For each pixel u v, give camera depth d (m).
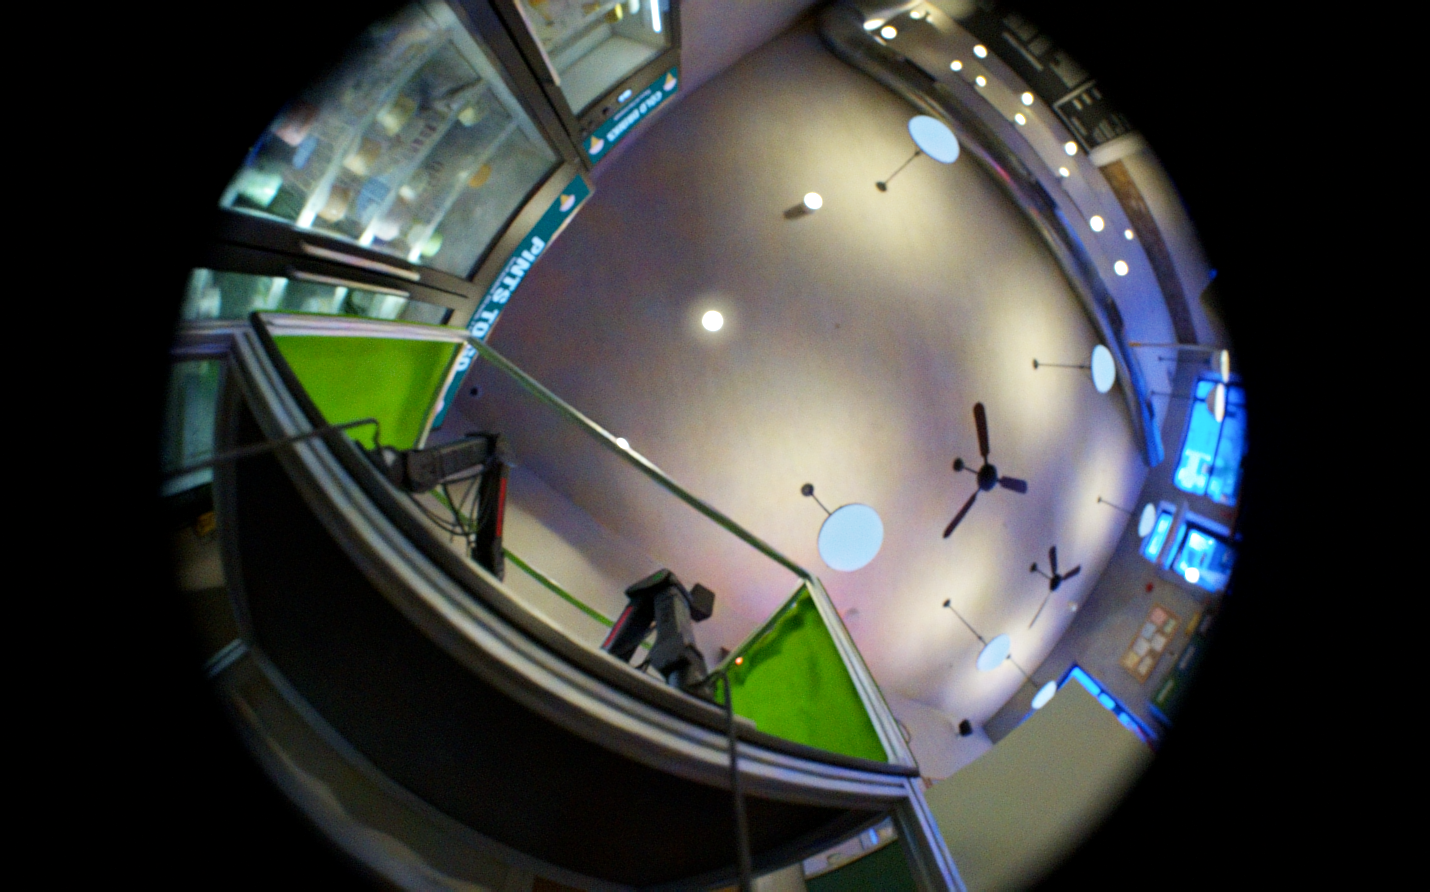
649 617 0.753
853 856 0.837
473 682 0.353
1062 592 3.508
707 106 2.402
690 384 2.923
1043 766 0.450
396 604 0.278
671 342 2.859
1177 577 1.944
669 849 0.457
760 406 2.962
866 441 3.025
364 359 0.671
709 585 3.248
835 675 0.846
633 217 2.647
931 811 0.582
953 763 2.528
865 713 0.676
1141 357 2.809
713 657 2.433
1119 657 2.389
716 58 2.010
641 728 0.316
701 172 2.568
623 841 0.449
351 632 0.347
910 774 0.416
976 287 2.746
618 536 3.142
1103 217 2.380
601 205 2.613
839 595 3.301
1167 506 2.609
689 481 3.067
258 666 0.352
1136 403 2.576
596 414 2.955
